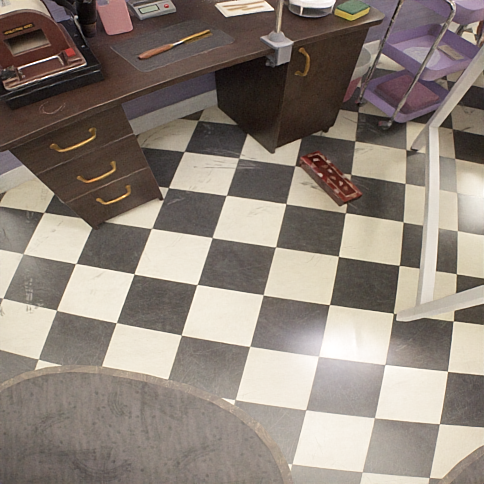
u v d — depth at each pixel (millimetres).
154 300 1398
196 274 1442
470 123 1787
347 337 1340
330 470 1138
